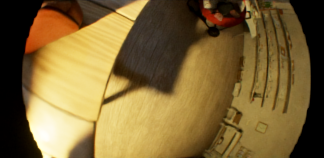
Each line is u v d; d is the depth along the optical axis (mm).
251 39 2366
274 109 1128
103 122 719
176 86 1121
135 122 910
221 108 2097
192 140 1636
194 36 1150
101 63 99
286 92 992
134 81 844
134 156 964
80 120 87
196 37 1173
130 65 798
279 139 714
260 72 1930
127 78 803
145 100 936
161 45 925
